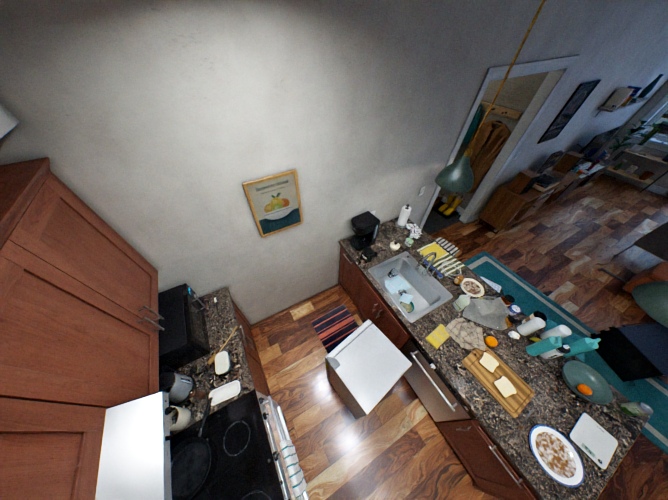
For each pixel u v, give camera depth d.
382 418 2.025
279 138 1.293
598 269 3.173
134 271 1.237
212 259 1.662
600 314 2.707
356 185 1.880
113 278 1.043
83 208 1.024
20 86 0.749
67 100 0.818
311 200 1.746
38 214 0.783
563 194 4.000
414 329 1.677
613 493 1.708
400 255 2.178
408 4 1.149
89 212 1.054
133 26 0.778
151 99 0.924
